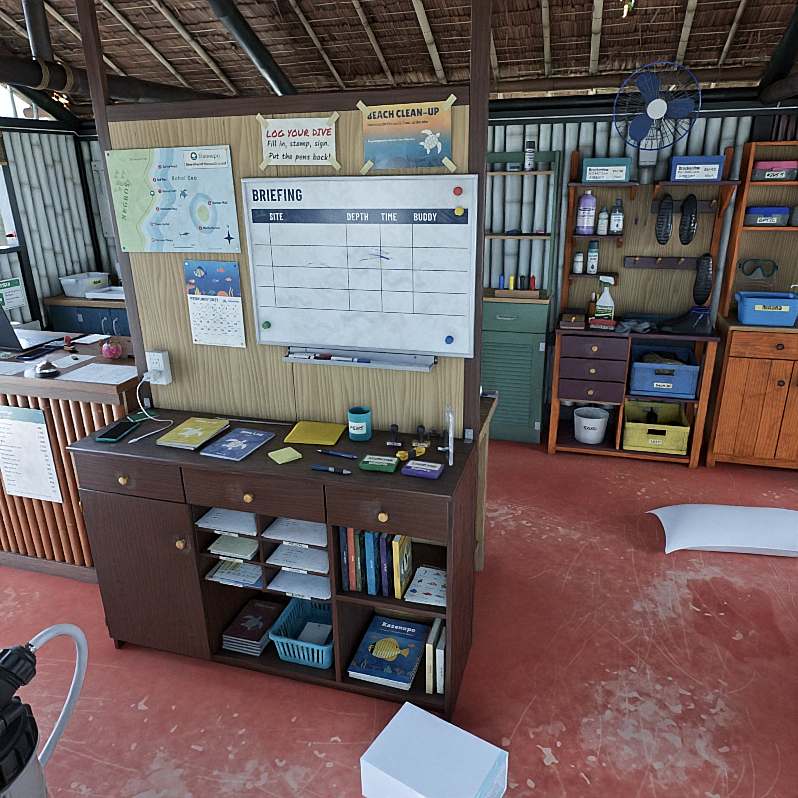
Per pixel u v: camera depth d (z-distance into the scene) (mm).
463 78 3845
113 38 3816
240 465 1916
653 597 2613
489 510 3298
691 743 1952
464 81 3859
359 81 3986
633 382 3648
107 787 1848
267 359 2197
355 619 2200
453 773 1714
